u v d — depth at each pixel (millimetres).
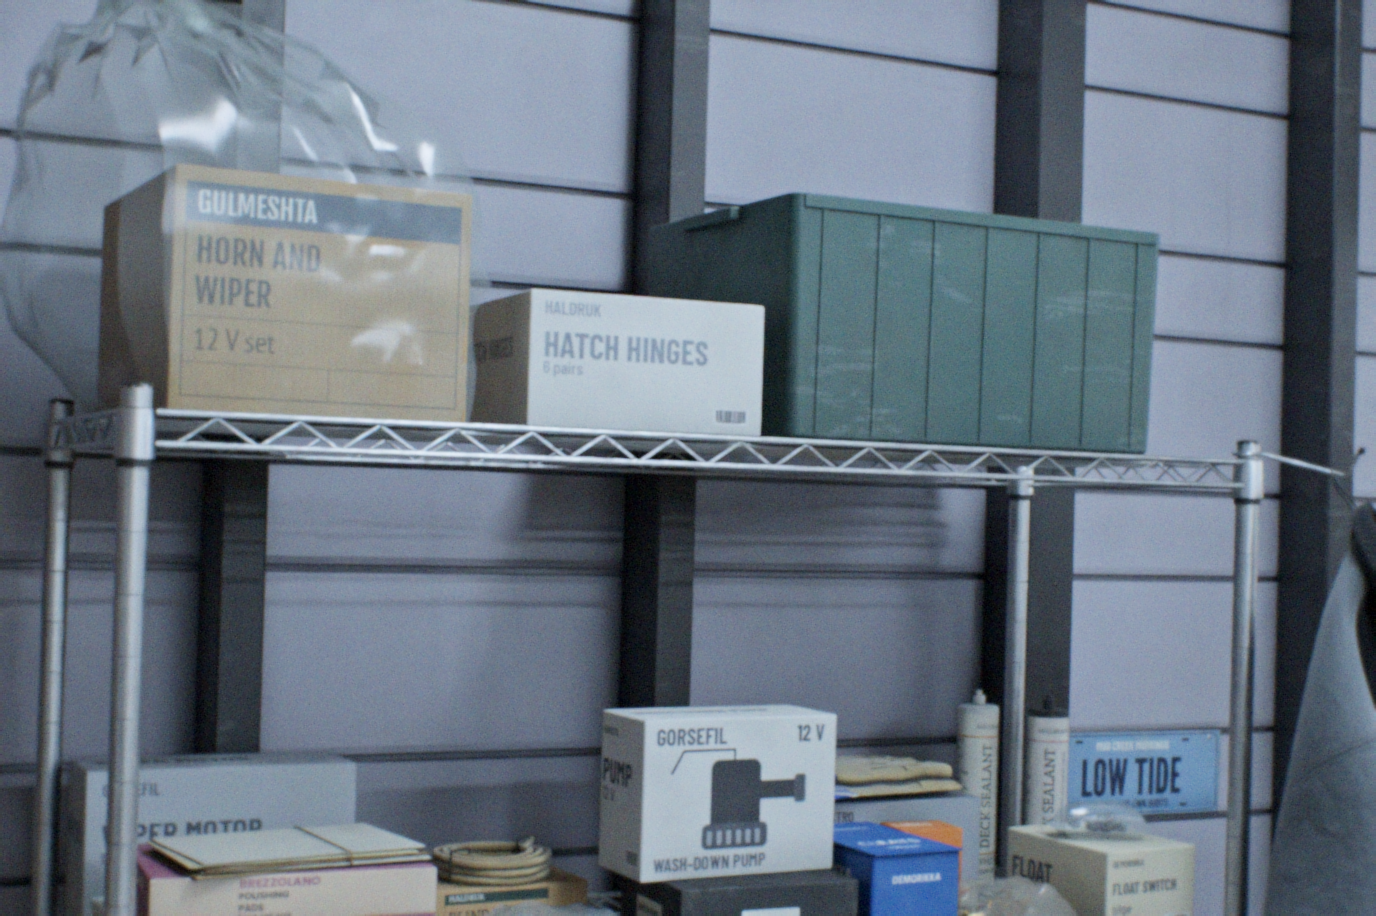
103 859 1884
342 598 2226
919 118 2569
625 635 2362
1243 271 2810
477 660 2297
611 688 2372
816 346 1908
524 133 2326
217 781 1934
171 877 1652
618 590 2377
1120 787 2702
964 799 2221
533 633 2328
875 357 1937
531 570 2342
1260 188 2825
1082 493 2684
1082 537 2681
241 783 1945
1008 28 2601
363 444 2238
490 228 2307
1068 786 2663
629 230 2386
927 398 1966
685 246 2099
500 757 2317
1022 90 2567
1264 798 2822
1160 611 2740
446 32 2284
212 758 1996
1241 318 2807
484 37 2305
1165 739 2737
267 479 2090
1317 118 2791
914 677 2561
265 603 2188
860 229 1928
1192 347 2768
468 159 2295
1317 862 1950
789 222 1901
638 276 2365
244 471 2078
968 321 1988
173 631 2143
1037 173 2533
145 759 1972
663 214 2307
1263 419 2824
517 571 2334
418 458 2268
